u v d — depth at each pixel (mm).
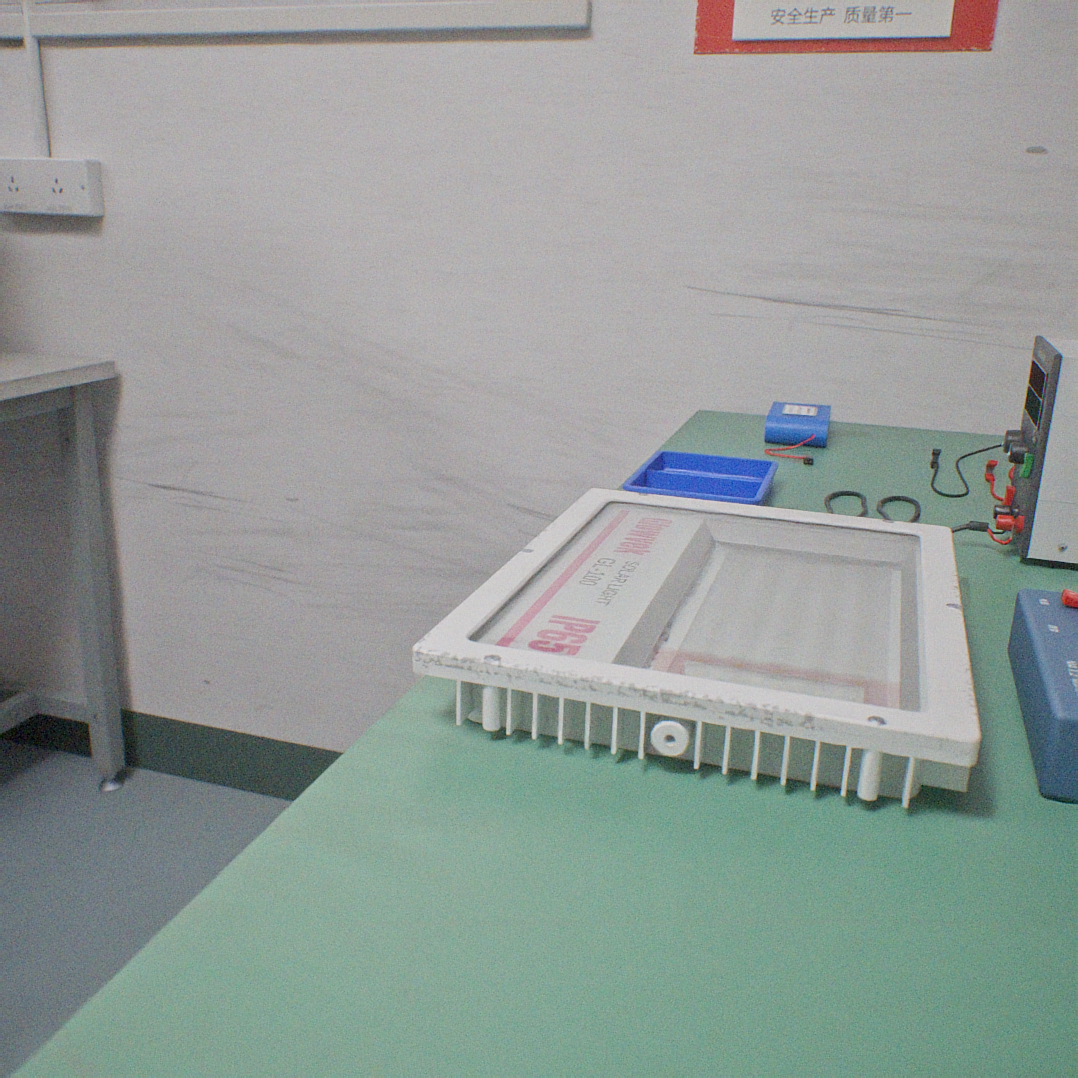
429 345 1626
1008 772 553
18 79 1723
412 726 582
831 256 1413
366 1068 354
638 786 529
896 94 1338
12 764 2049
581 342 1551
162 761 2026
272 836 480
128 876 1727
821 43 1347
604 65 1437
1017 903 448
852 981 400
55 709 1954
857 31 1323
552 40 1449
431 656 562
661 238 1475
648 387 1538
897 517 1003
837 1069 359
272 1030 369
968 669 559
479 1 1448
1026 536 865
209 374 1761
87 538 1816
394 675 1809
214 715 1956
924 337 1404
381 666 1812
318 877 452
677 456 1127
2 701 1990
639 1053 364
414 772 536
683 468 1128
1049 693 537
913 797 527
